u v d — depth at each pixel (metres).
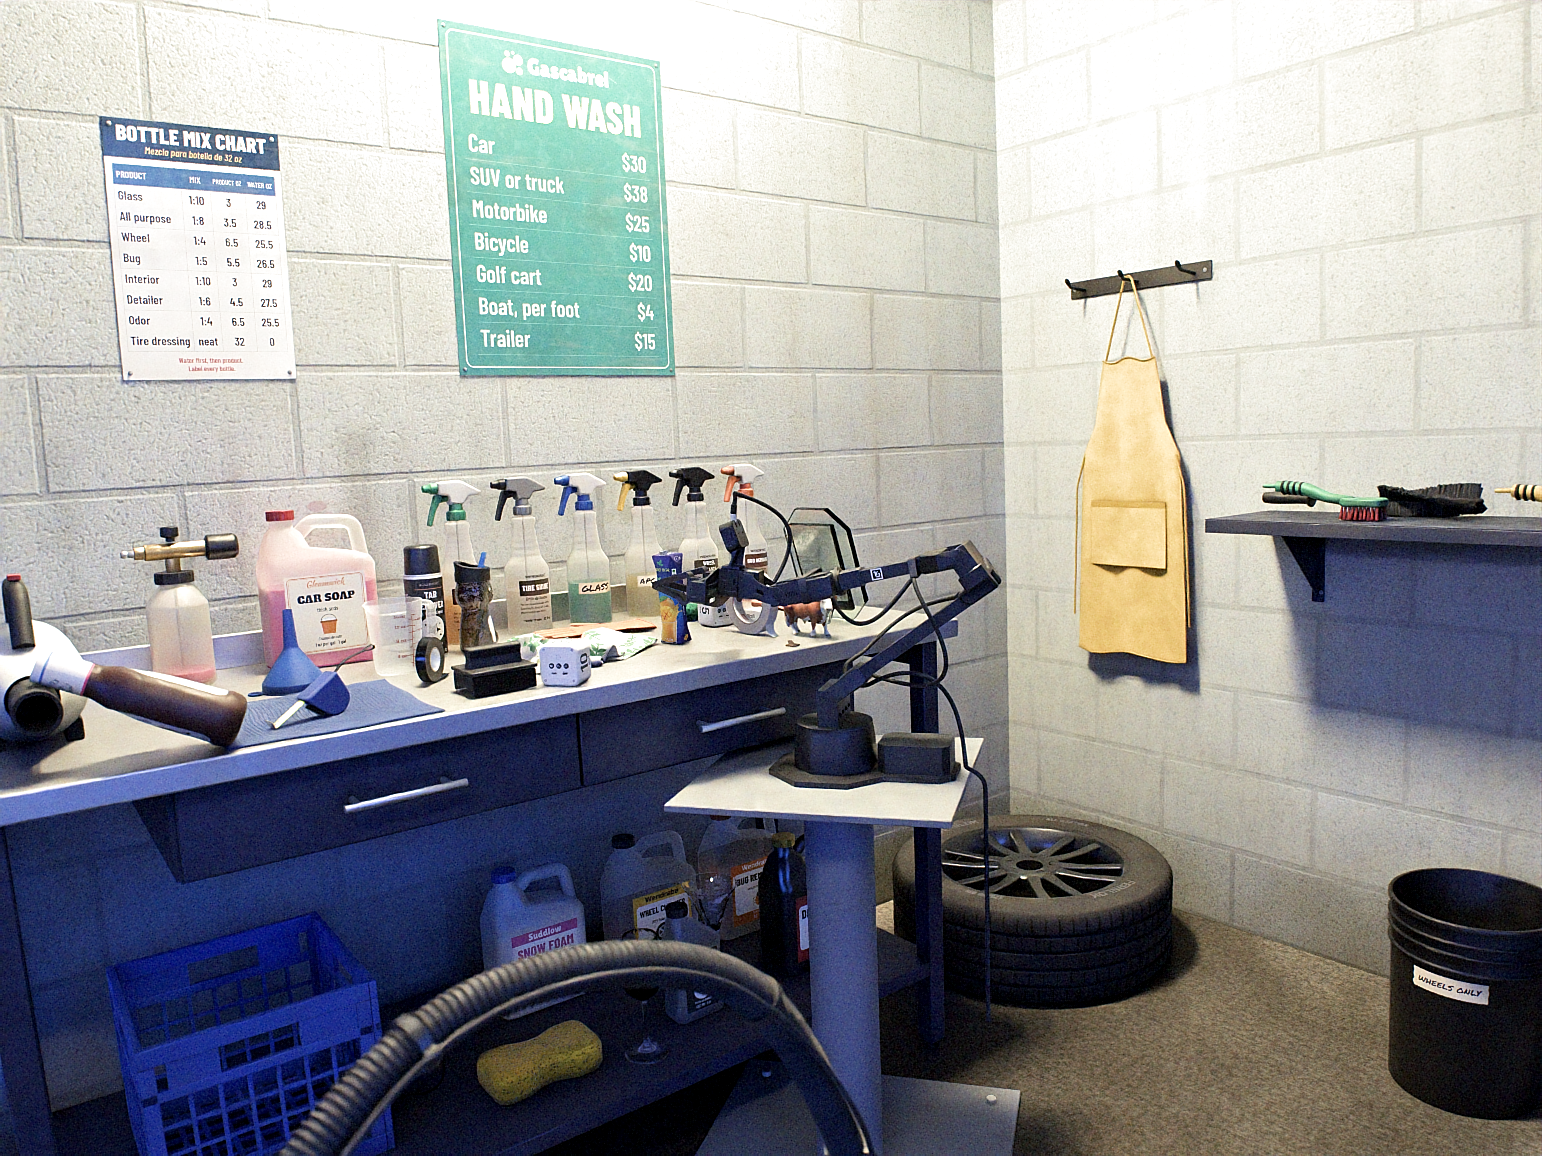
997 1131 1.918
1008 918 2.349
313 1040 1.555
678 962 0.729
